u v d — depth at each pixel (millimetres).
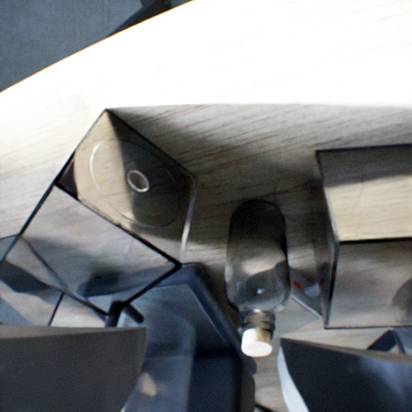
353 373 65
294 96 189
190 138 217
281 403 483
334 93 184
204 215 258
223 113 202
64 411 64
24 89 210
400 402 51
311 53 172
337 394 70
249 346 178
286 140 208
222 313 309
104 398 82
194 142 218
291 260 277
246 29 169
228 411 297
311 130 201
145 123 214
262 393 465
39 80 206
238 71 185
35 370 54
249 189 237
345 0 153
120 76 195
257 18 165
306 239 260
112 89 201
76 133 225
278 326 291
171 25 173
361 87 179
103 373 80
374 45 164
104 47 192
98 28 1019
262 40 172
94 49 204
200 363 343
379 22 156
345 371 68
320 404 77
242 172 228
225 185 237
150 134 219
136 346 102
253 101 195
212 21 169
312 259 273
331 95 185
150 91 199
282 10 160
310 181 225
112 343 85
